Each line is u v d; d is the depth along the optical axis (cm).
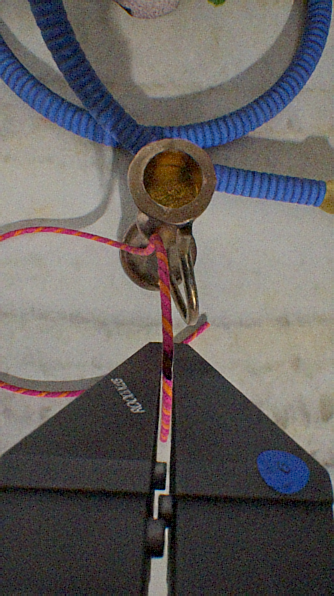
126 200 28.8
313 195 27.7
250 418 9.1
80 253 28.2
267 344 28.2
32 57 29.7
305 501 6.8
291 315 28.6
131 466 7.0
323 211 29.7
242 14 31.2
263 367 28.0
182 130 27.9
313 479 7.0
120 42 30.3
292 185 27.6
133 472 7.0
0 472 6.9
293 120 30.4
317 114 30.6
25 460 7.1
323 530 6.6
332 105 30.8
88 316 27.7
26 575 6.1
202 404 9.8
